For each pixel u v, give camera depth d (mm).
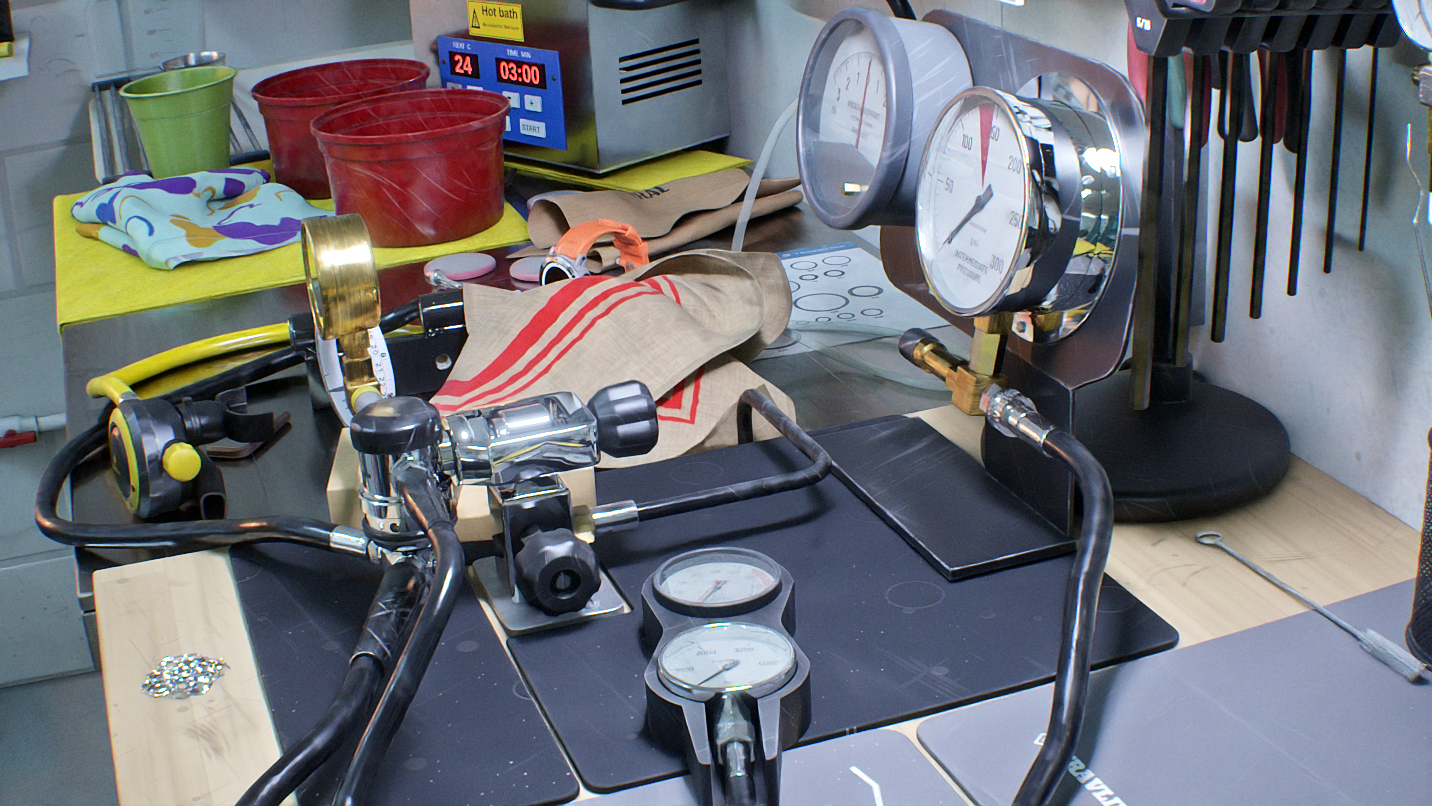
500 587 887
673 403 1092
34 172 2410
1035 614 832
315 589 897
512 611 864
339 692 733
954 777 716
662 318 1108
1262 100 843
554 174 1698
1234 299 1024
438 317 1186
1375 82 803
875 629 830
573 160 1653
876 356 1217
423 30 1758
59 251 1579
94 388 1153
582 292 1121
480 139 1493
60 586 2617
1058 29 1156
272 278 1455
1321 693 747
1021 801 666
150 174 1832
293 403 1200
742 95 1738
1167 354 989
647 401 861
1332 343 941
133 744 772
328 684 809
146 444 1006
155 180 1665
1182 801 684
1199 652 788
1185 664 780
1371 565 857
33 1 2333
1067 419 865
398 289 1412
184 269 1497
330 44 2498
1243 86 840
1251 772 698
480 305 1184
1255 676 765
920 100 929
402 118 1609
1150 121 766
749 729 717
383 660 755
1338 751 705
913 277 1007
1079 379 850
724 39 1704
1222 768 703
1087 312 841
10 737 2500
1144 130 772
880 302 1314
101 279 1489
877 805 699
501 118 1508
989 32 932
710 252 1211
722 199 1503
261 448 1132
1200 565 873
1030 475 912
